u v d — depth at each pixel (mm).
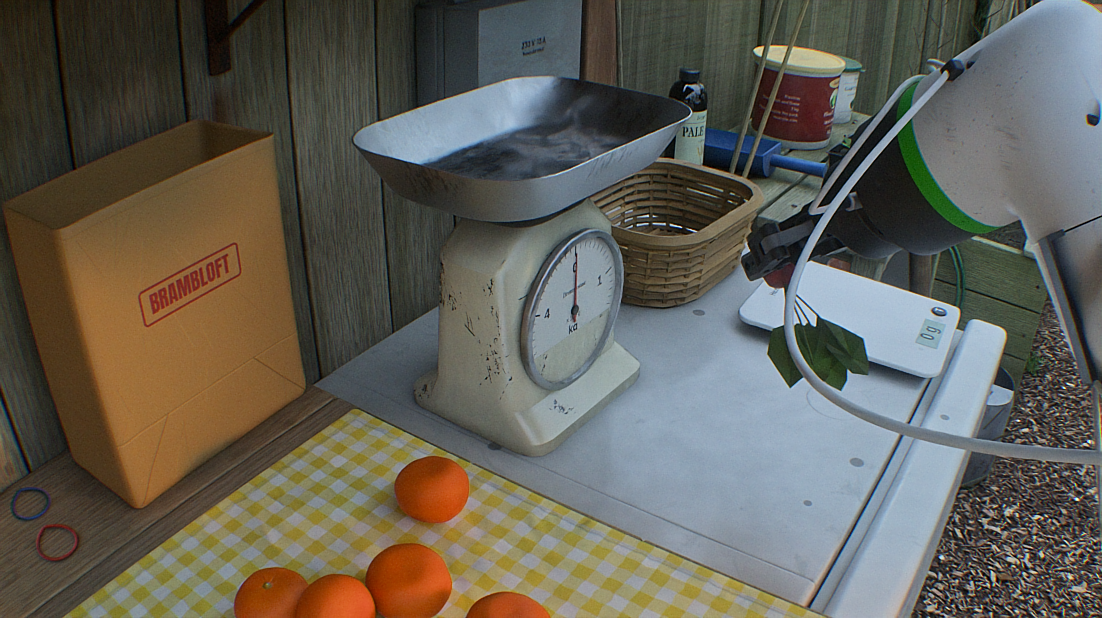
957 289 2235
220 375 637
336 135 827
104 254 505
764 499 693
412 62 884
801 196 1446
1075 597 1719
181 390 603
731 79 1886
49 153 553
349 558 572
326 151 823
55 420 631
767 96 1628
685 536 655
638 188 1090
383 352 850
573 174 592
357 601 483
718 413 790
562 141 763
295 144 785
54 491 599
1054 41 387
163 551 560
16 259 525
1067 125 390
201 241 581
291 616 489
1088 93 382
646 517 671
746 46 1900
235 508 605
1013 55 404
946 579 1780
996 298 2248
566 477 707
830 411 800
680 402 802
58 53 532
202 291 596
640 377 833
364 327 963
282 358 696
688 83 1368
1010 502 2012
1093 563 1813
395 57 859
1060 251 415
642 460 729
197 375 615
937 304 953
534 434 723
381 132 667
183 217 558
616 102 771
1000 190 450
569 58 976
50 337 546
